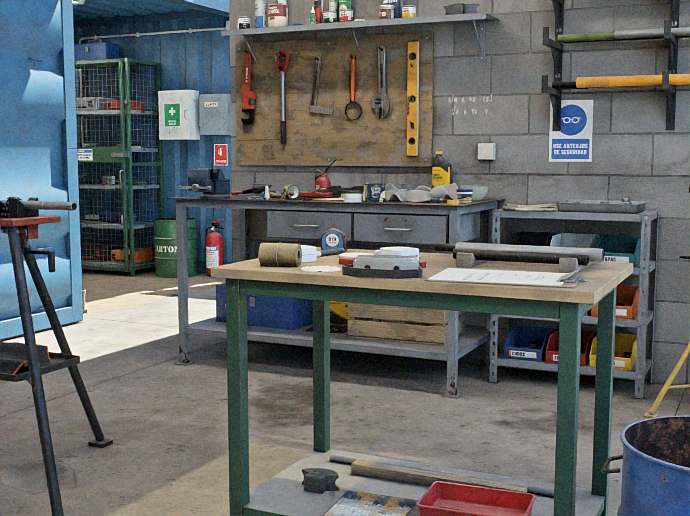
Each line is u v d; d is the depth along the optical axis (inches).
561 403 76.08
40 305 221.83
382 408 155.01
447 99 184.03
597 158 172.54
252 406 156.14
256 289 87.90
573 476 76.58
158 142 331.66
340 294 84.02
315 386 107.62
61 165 225.86
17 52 210.77
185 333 186.28
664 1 164.29
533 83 176.21
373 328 173.76
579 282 79.02
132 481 120.13
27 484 118.87
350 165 194.09
